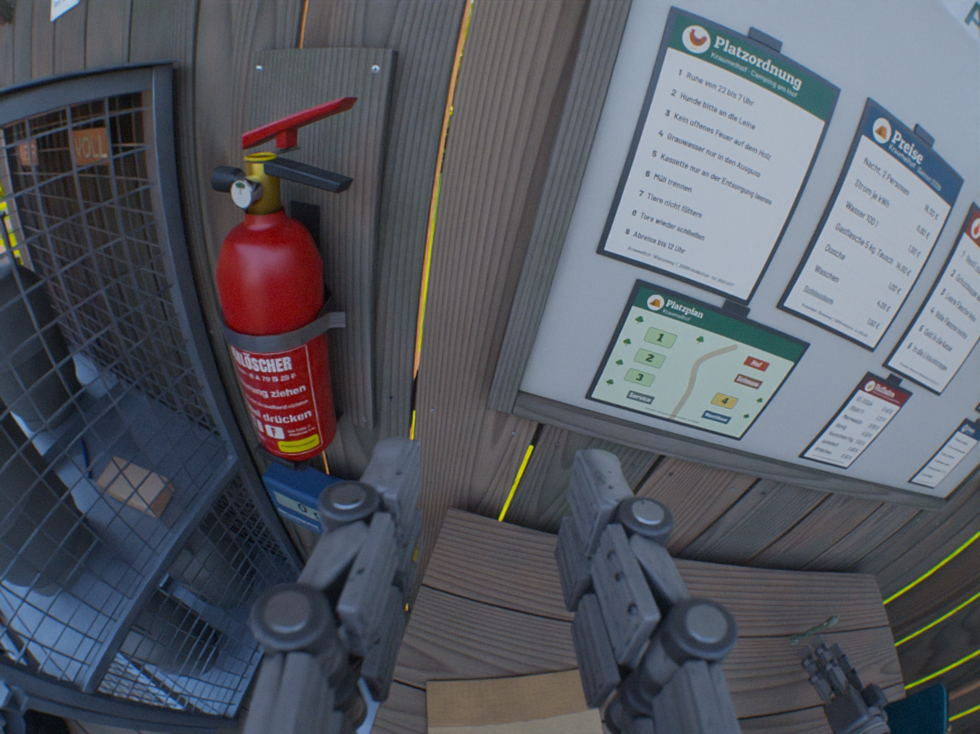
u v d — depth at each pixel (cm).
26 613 22.3
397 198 35.1
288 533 94.7
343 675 5.5
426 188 34.1
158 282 44.5
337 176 26.9
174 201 36.7
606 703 35.8
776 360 34.3
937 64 13.6
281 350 32.7
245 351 32.4
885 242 24.5
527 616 45.1
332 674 5.2
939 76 14.1
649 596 6.2
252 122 30.8
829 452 39.3
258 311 30.0
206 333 52.6
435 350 44.7
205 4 23.8
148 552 43.9
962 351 26.5
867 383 32.8
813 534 52.6
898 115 18.2
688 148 25.8
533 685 36.8
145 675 58.4
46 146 36.1
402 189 34.5
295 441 41.0
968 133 15.4
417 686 34.9
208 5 23.9
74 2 19.5
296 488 54.7
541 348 39.7
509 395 42.5
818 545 54.5
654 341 36.2
